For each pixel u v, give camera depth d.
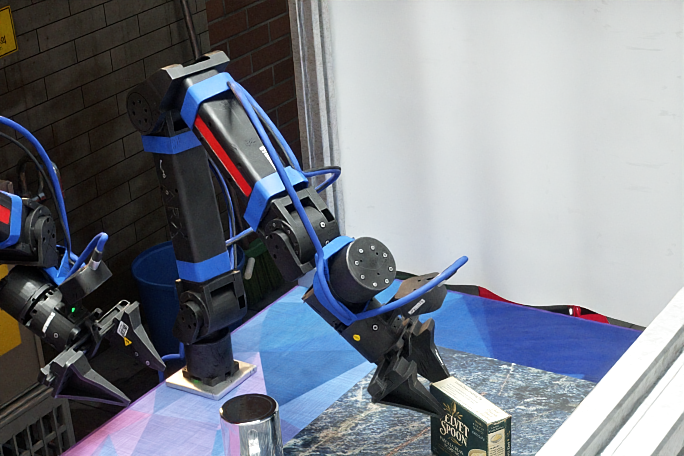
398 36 1.903
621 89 1.744
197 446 1.661
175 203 1.686
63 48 3.402
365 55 1.955
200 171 1.686
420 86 1.903
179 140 1.652
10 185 2.836
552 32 1.779
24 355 2.957
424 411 1.555
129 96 1.652
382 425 1.674
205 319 1.716
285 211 1.537
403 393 1.551
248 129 1.587
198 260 1.699
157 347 3.559
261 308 3.879
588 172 1.831
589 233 1.865
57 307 1.582
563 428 0.527
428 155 1.940
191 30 3.680
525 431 1.639
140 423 1.719
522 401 1.701
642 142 1.756
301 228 1.533
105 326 1.626
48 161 1.588
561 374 1.755
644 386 0.561
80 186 3.534
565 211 1.875
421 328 1.605
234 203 3.832
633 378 0.557
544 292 1.922
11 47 3.254
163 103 1.614
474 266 1.989
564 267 1.906
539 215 1.881
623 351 1.797
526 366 1.779
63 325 1.579
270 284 3.997
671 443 0.521
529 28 1.786
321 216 1.554
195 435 1.684
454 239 1.978
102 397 1.568
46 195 3.435
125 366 3.628
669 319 0.600
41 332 1.589
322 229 1.548
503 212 1.904
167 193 1.689
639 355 0.574
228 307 1.729
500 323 1.891
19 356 2.945
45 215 1.602
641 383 0.557
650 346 0.580
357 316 1.513
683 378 0.554
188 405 1.750
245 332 1.920
